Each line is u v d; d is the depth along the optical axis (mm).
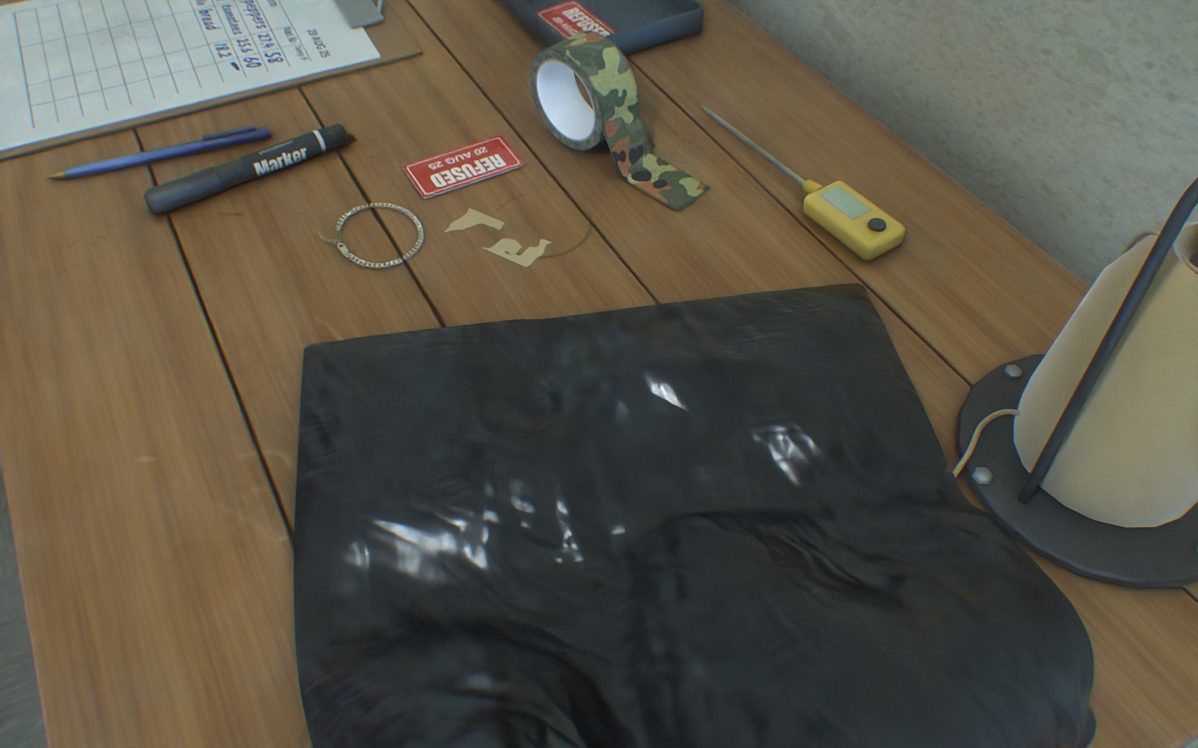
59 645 439
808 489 493
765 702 377
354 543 463
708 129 707
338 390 526
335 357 544
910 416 517
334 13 807
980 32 642
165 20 799
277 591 458
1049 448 452
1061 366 457
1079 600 456
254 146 691
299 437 511
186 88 732
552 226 634
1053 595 397
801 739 356
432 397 517
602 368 522
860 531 467
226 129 705
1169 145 551
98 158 681
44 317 577
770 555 434
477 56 772
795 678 379
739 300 579
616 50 650
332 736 382
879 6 716
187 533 479
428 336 555
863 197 630
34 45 773
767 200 653
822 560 445
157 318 577
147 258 612
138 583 460
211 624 446
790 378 521
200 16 803
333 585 453
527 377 540
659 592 434
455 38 790
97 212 642
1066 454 461
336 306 584
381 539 464
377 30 792
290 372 549
